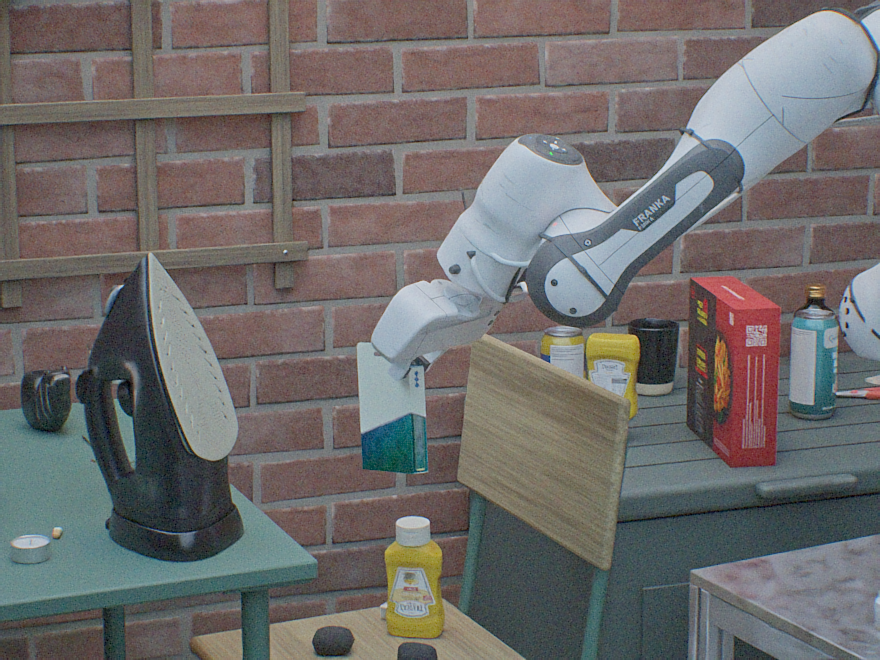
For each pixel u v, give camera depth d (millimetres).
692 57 3234
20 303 2966
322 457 3177
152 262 2094
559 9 3148
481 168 3162
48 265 2959
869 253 3405
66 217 2979
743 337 2765
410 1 3071
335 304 3134
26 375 2557
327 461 3180
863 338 2347
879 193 3386
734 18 3244
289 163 3049
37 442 2510
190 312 2134
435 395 3215
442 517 3257
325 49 3049
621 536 2725
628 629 2756
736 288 2886
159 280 2097
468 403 2727
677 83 3237
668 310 3308
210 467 2106
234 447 3128
